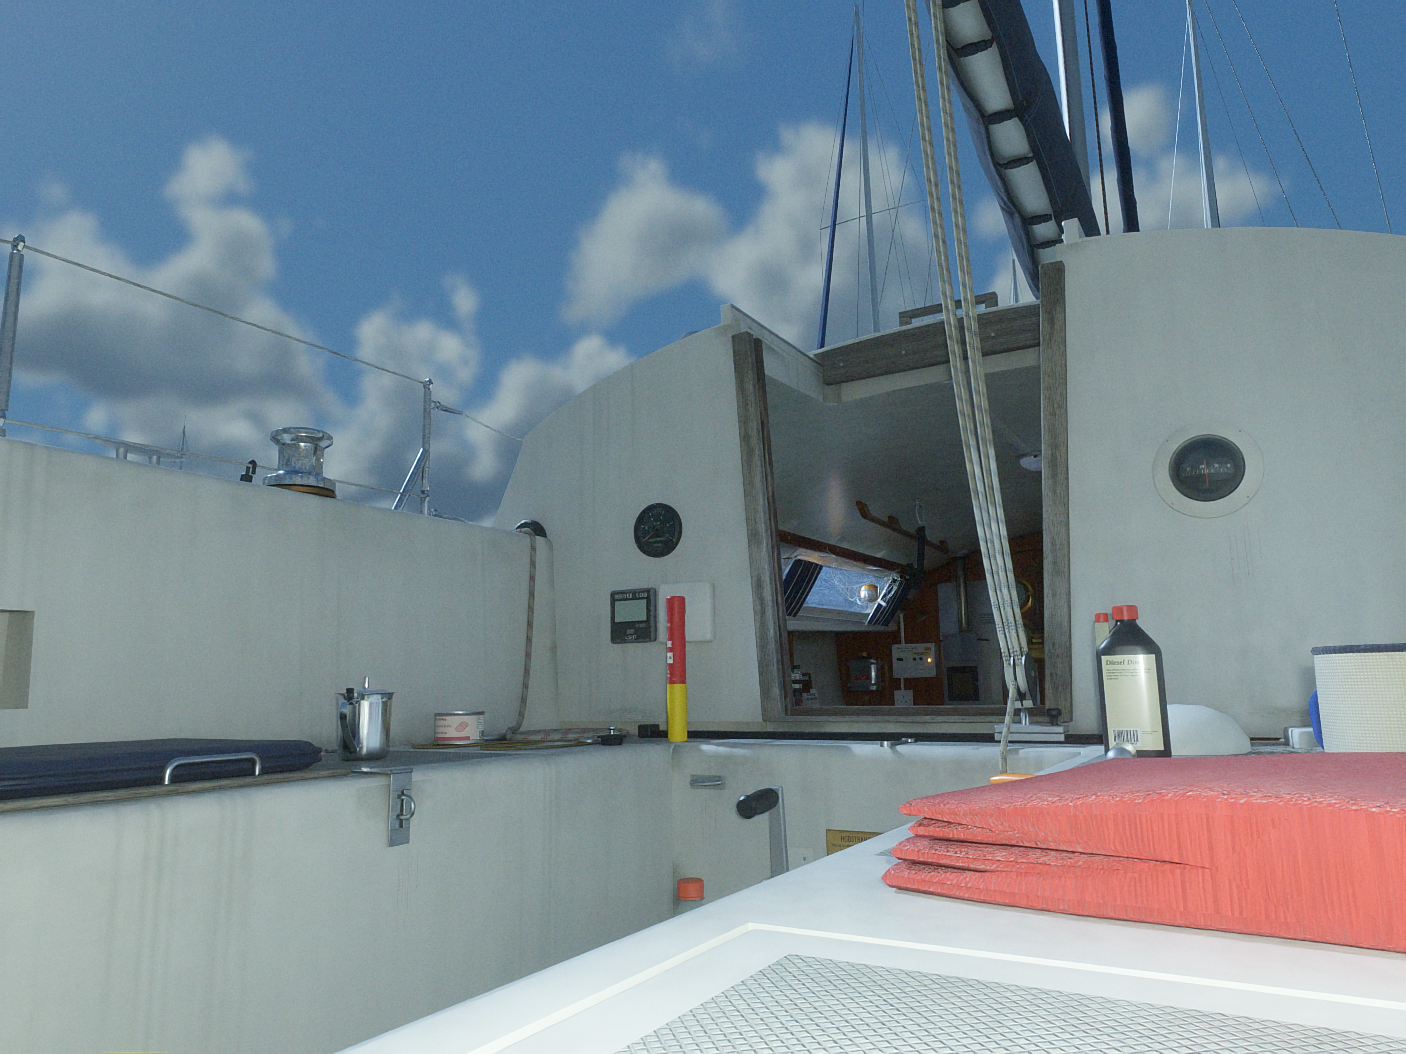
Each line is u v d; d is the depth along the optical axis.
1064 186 2.794
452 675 1.778
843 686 4.532
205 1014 0.876
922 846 0.428
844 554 3.571
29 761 0.886
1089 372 1.563
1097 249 1.583
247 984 0.914
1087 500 1.537
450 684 1.770
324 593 1.565
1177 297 1.510
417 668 1.709
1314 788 0.365
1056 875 0.384
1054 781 0.486
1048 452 1.558
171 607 1.344
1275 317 1.436
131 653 1.287
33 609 1.193
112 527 1.292
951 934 0.358
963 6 2.058
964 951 0.338
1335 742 0.680
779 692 1.752
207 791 0.934
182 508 1.381
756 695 1.790
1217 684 1.409
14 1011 0.749
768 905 0.410
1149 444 1.501
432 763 1.232
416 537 1.756
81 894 0.798
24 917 0.761
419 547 1.759
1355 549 1.345
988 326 2.063
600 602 2.005
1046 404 1.570
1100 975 0.305
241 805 0.928
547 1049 0.251
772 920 0.384
